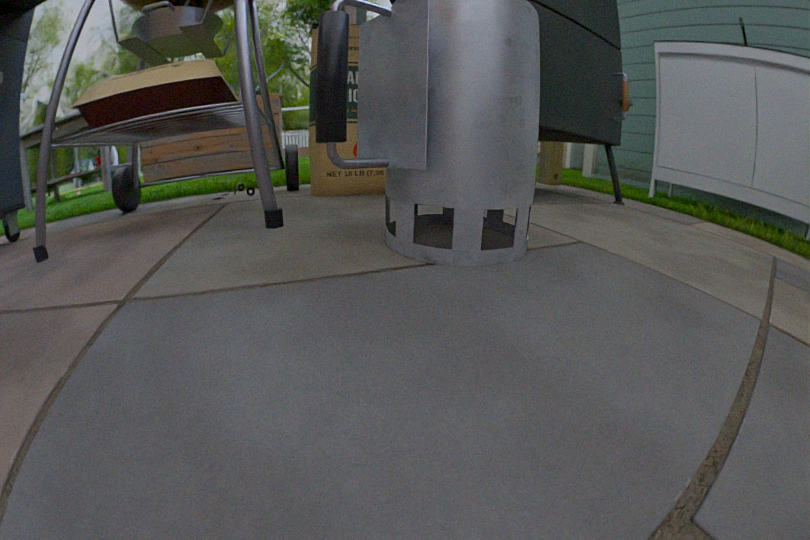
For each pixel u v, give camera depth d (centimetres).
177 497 6.6
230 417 11.4
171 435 9.4
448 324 20.5
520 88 26.0
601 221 57.3
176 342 16.0
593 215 63.5
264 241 38.2
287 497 8.1
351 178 75.4
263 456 9.7
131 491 5.9
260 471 9.0
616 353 16.3
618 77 71.5
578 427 11.3
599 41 64.4
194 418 10.7
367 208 60.4
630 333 18.3
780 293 20.7
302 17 1284.1
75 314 15.9
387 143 28.2
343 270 29.4
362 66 28.5
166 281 24.7
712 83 69.7
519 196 30.3
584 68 65.1
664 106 93.3
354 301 23.4
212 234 41.5
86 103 26.8
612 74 70.1
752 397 9.2
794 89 35.8
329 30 19.8
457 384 14.9
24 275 20.4
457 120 26.4
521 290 25.7
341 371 15.6
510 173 28.7
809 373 7.7
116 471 6.3
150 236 40.8
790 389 7.8
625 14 156.9
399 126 26.4
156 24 34.0
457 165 27.9
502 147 27.4
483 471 9.7
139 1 32.3
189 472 7.9
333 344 17.9
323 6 1251.8
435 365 16.4
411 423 12.3
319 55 20.9
